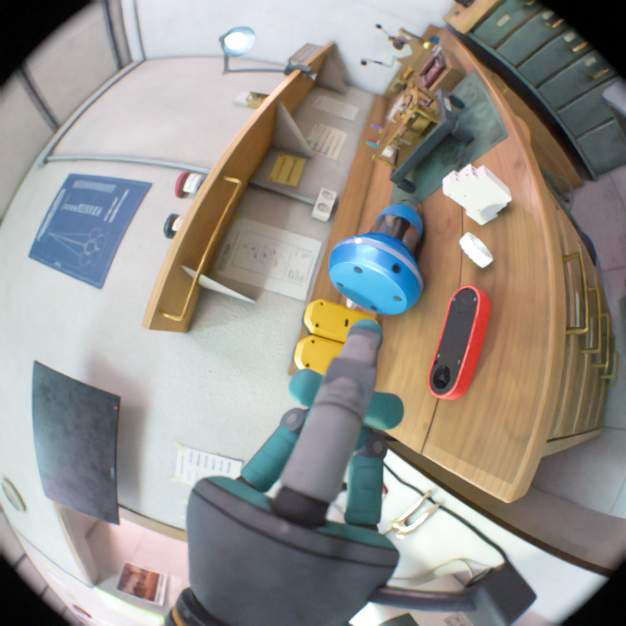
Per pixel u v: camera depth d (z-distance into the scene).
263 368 0.676
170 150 0.640
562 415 0.174
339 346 0.371
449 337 0.217
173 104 0.643
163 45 0.507
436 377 0.222
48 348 0.478
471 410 0.179
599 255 0.446
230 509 0.056
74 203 0.525
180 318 0.413
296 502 0.054
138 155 0.605
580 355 0.197
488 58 0.387
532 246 0.150
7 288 0.399
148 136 0.615
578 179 0.470
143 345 0.591
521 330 0.152
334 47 0.640
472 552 0.175
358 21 0.444
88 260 0.546
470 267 0.233
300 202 0.745
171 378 0.605
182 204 0.647
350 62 0.725
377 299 0.327
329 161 0.789
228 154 0.438
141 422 0.564
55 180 0.482
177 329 0.536
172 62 0.636
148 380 0.586
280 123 0.620
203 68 0.684
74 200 0.524
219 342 0.651
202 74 0.682
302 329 0.686
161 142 0.630
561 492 0.358
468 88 0.242
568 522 0.135
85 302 0.540
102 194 0.563
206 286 0.618
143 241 0.608
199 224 0.456
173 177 0.641
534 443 0.107
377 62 0.360
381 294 0.308
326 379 0.083
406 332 0.331
